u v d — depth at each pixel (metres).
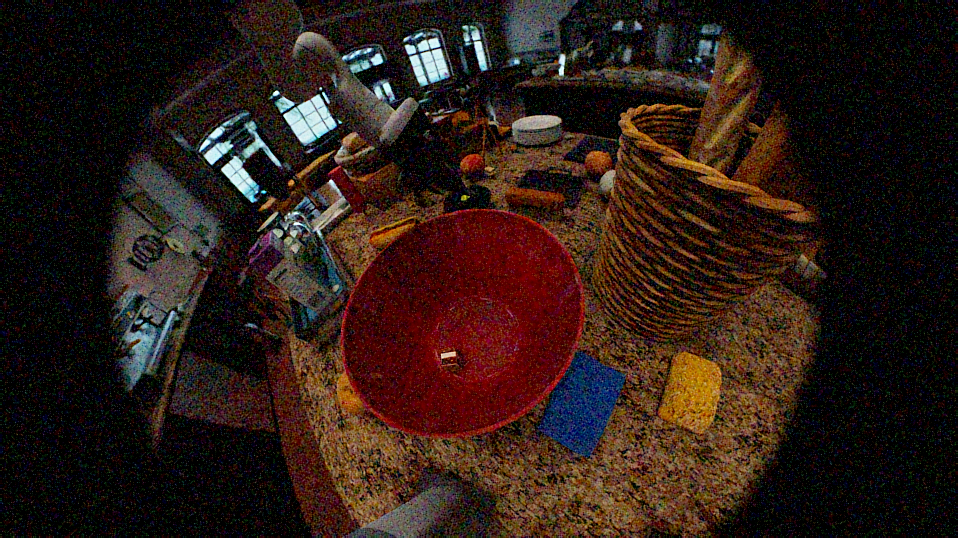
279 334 1.837
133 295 0.635
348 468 0.246
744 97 0.089
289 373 1.489
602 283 0.281
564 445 0.202
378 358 0.251
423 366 0.303
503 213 0.276
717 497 0.099
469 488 0.198
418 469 0.233
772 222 0.064
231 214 3.610
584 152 0.586
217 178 3.036
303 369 0.386
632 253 0.193
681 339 0.231
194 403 0.681
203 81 1.670
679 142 0.191
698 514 0.099
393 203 0.709
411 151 0.353
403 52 4.493
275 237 0.340
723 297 0.127
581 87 1.583
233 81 2.316
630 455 0.176
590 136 0.654
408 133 0.311
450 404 0.229
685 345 0.224
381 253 0.297
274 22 0.094
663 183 0.124
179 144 1.189
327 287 0.441
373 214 0.709
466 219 0.309
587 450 0.190
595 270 0.320
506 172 0.631
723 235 0.097
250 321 1.774
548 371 0.178
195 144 2.339
